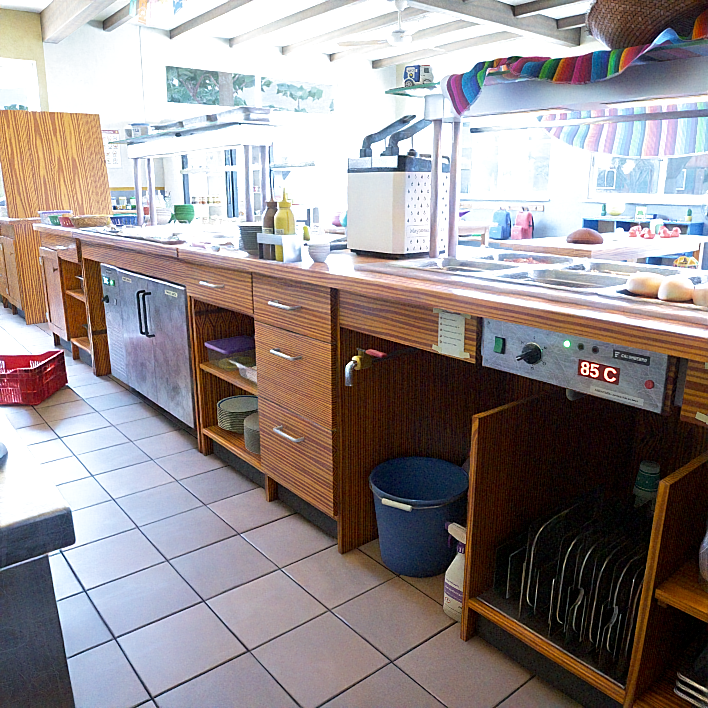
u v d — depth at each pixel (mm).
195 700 1389
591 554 1326
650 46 1143
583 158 7410
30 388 3291
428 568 1832
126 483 2442
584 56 1282
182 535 2073
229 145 2744
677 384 1152
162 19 4572
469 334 1396
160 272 2739
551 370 1228
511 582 1531
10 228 5221
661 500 1102
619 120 1625
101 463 2619
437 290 1398
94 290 3720
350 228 2108
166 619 1661
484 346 1353
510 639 1508
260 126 2652
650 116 1560
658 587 1146
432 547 1804
